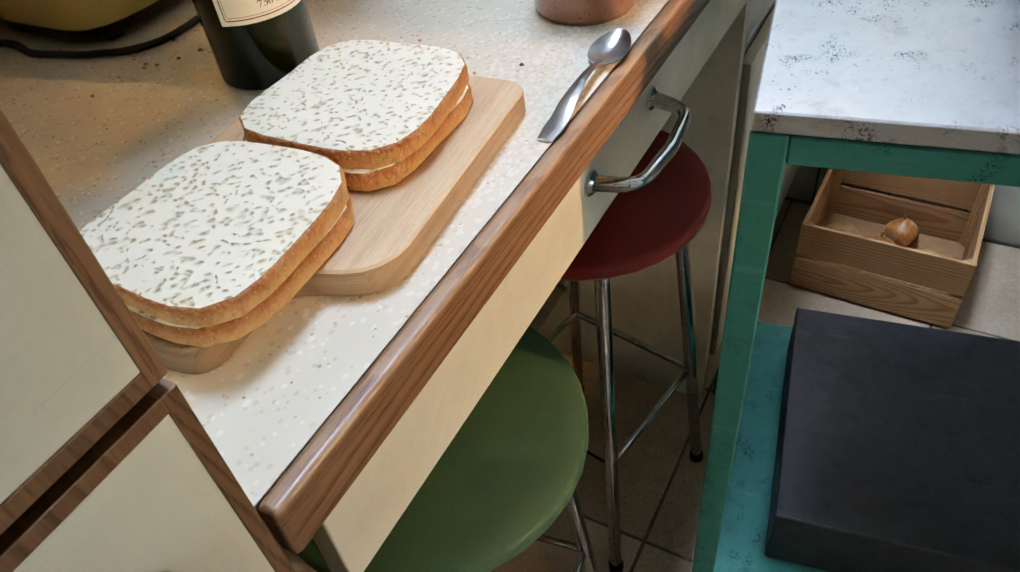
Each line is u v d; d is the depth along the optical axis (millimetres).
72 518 219
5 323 187
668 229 829
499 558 589
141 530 244
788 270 1634
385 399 352
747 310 597
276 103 453
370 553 429
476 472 633
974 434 946
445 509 612
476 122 460
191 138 518
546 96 508
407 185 421
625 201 867
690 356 1132
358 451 343
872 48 519
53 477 209
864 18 549
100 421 218
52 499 213
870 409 988
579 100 500
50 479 208
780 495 915
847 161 485
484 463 639
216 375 360
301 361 360
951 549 847
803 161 495
